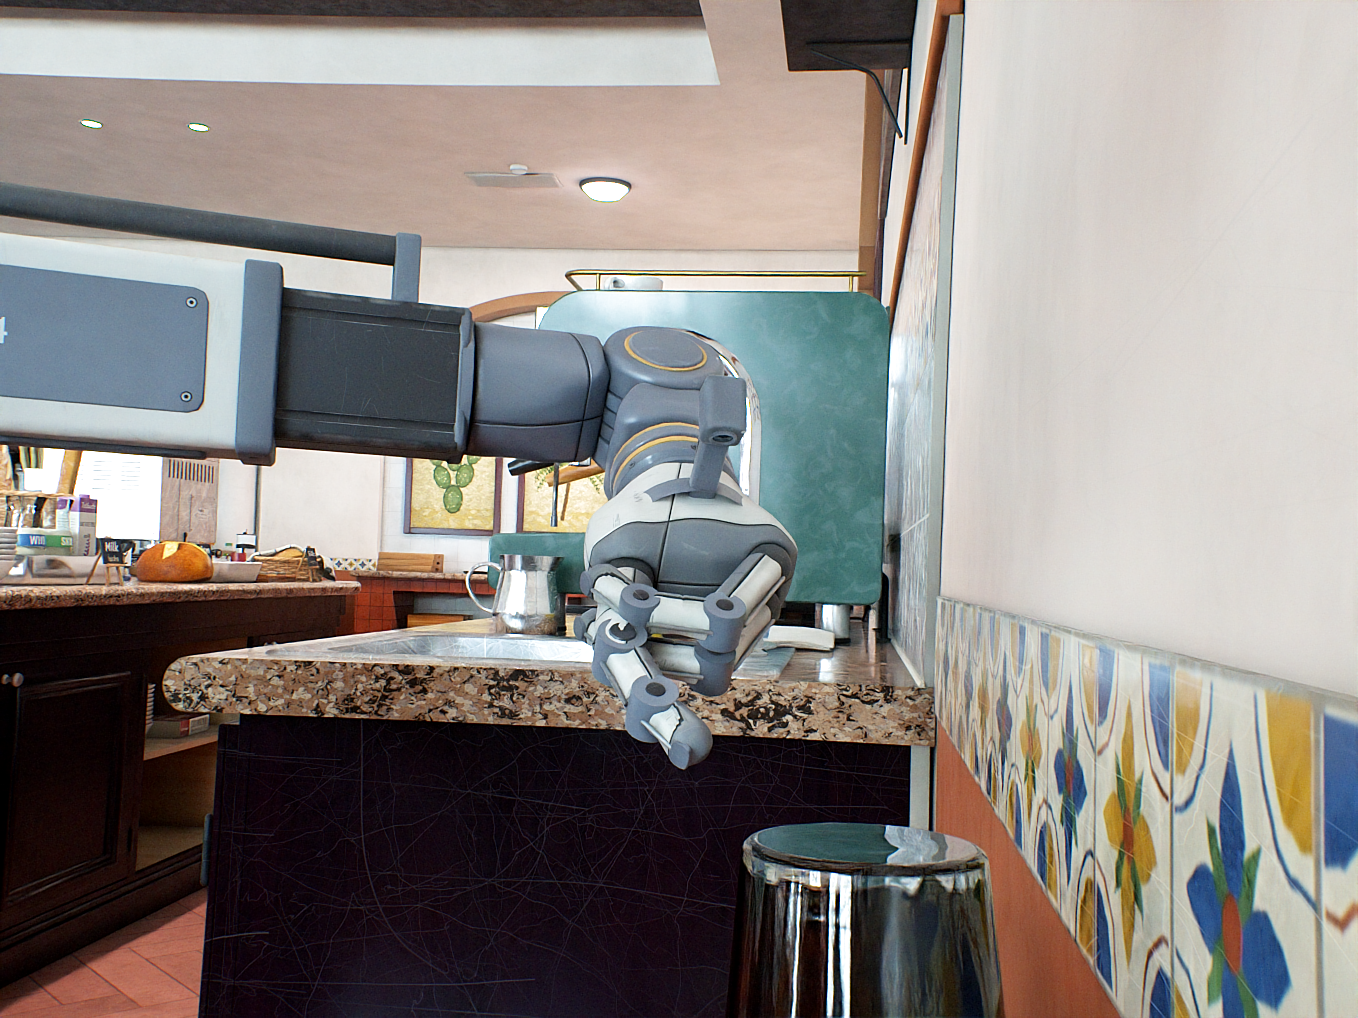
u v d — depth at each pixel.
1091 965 0.436
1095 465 0.470
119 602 3.721
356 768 1.318
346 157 9.210
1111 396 0.446
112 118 8.707
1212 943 0.298
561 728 1.295
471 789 1.304
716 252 11.365
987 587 0.816
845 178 9.222
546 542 1.934
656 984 1.277
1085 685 0.452
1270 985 0.260
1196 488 0.334
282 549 5.272
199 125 8.702
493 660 1.337
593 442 0.722
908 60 2.709
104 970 3.536
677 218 10.388
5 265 0.620
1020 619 0.624
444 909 1.304
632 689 0.527
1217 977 0.294
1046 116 0.641
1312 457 0.254
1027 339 0.669
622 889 1.284
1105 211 0.474
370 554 11.650
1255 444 0.288
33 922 3.546
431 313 0.672
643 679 0.533
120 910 3.897
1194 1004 0.313
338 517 11.694
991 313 0.854
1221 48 0.335
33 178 10.230
